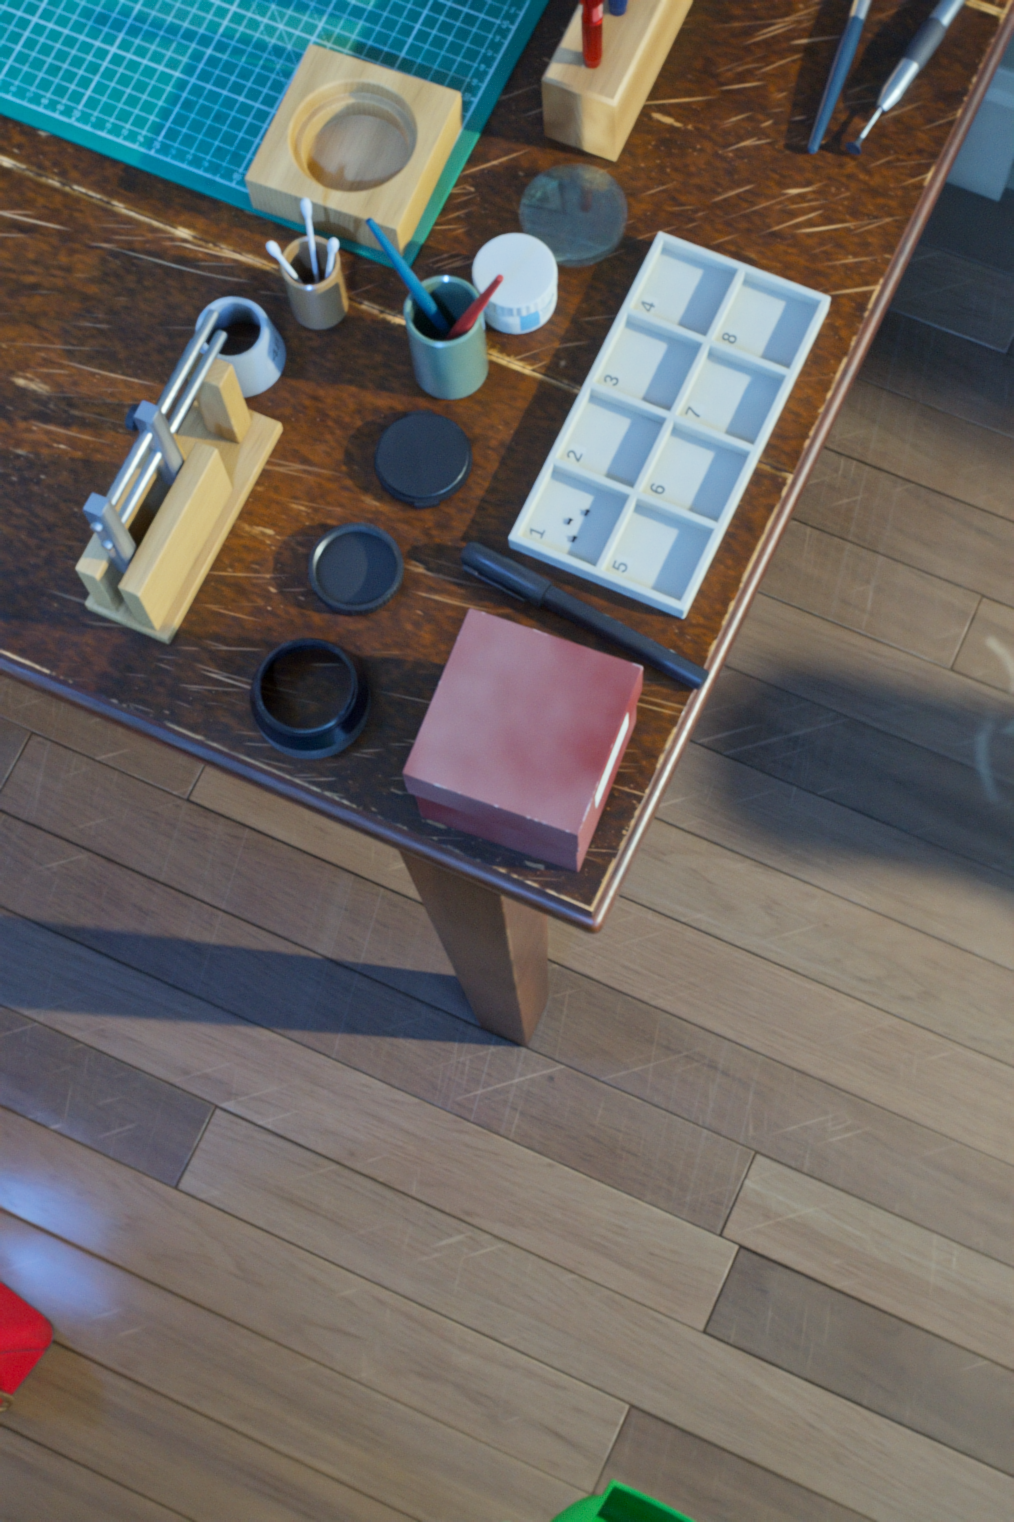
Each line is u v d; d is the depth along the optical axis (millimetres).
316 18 1308
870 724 1959
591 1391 1811
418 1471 1800
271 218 1272
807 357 1236
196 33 1309
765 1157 1857
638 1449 1797
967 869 1918
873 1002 1890
